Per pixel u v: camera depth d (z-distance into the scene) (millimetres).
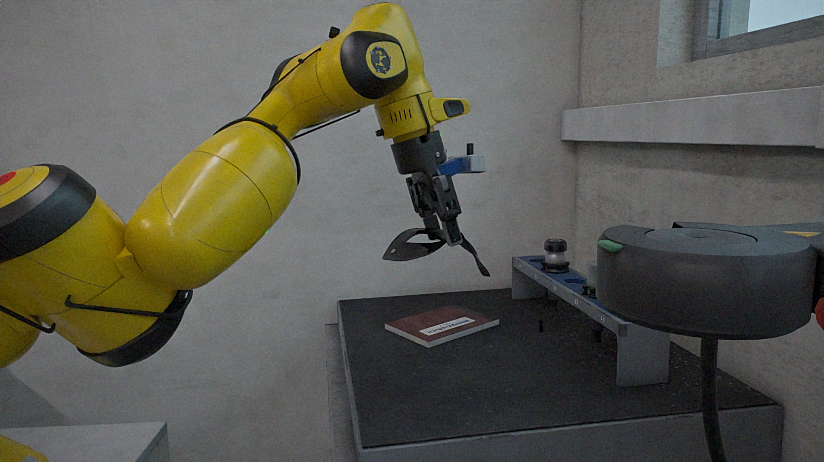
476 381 987
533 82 1494
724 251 347
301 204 1445
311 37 1383
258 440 1530
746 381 973
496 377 1001
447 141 1481
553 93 1508
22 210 462
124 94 1336
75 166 1344
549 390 948
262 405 1516
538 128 1517
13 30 1278
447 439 813
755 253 340
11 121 1307
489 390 952
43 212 469
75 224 489
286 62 771
